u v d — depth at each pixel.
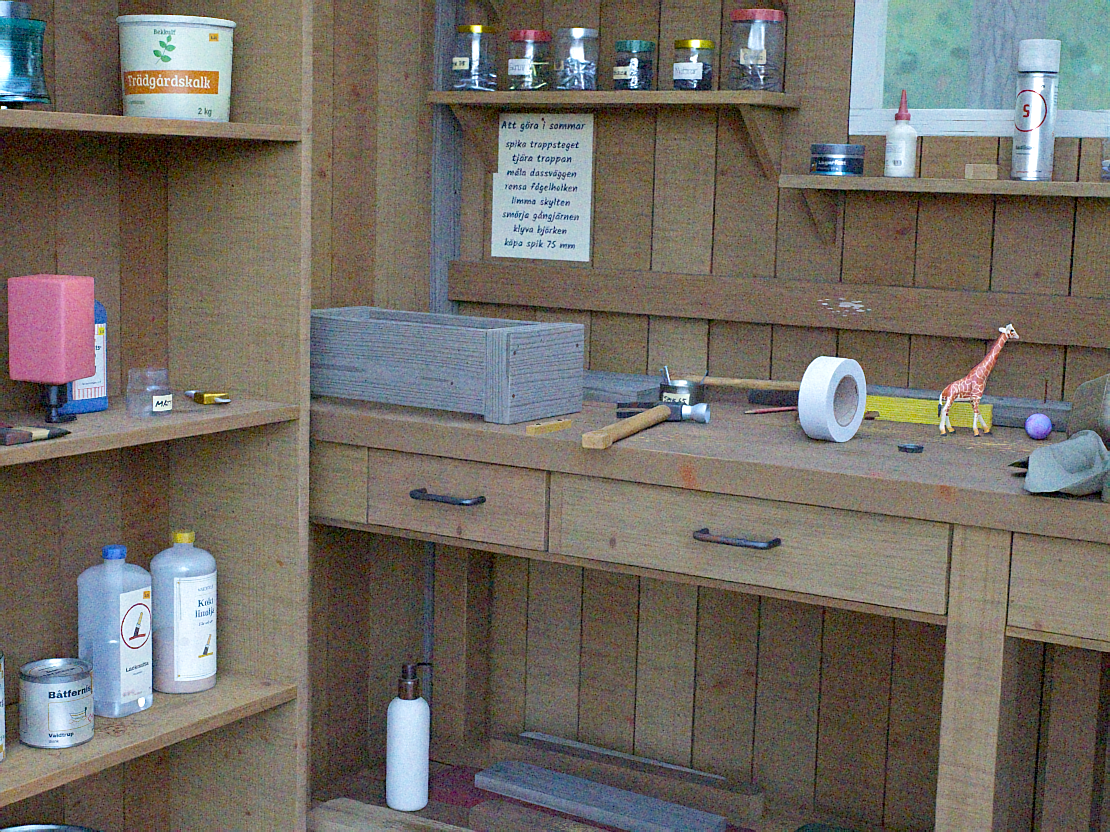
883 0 2.669
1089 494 1.976
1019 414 2.506
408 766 2.720
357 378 2.536
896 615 2.093
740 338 2.837
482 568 3.062
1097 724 2.469
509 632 3.142
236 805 2.537
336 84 2.786
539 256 3.019
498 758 2.964
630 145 2.906
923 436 2.398
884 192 2.682
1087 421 2.136
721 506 2.193
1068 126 2.525
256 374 2.430
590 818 2.664
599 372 2.877
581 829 2.602
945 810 2.081
